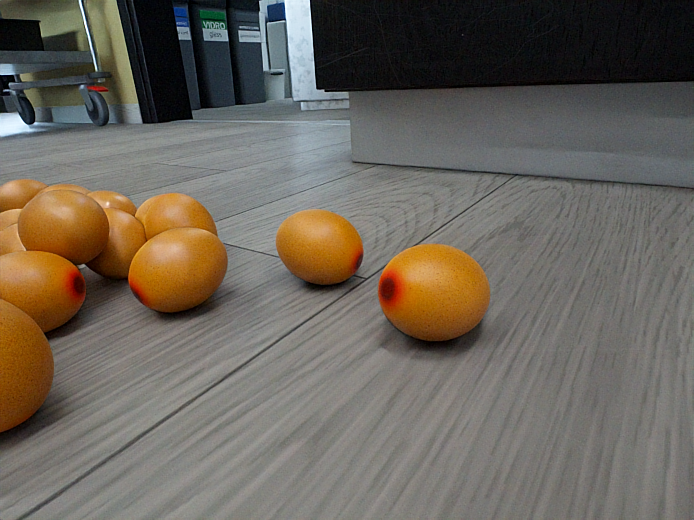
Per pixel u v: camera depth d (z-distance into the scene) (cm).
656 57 36.6
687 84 39.8
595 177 46.8
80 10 151.4
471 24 44.1
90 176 65.8
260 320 23.1
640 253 28.5
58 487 13.8
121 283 28.4
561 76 41.1
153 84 156.4
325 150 76.9
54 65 158.7
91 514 12.9
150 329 22.8
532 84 44.6
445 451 14.4
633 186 44.0
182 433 15.8
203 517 12.6
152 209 28.0
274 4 312.1
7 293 20.5
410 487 13.2
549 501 12.5
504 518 12.1
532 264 27.8
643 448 14.1
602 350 19.0
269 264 30.1
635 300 22.9
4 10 201.0
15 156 93.9
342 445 14.9
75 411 17.2
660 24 35.7
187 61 227.9
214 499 13.2
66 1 168.7
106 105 159.6
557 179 48.4
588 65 39.6
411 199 43.7
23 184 40.3
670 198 39.5
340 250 24.2
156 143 101.1
